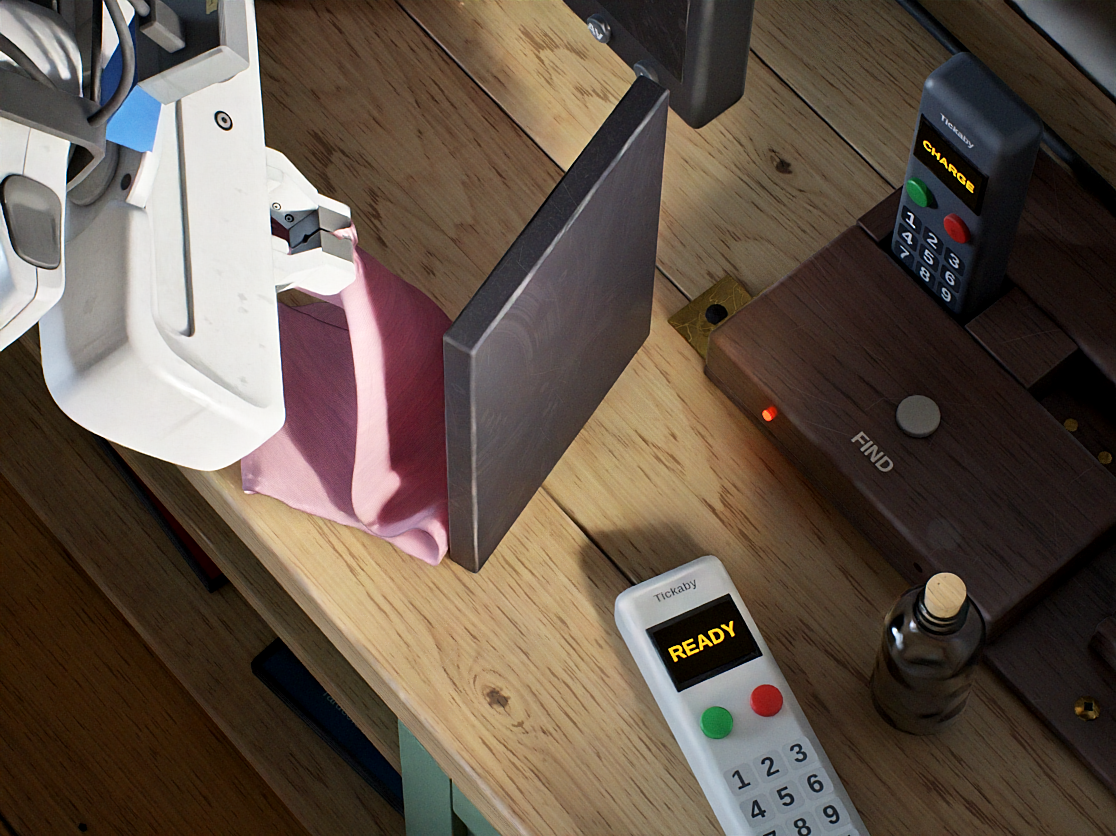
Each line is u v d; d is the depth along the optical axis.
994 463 1.350
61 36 1.122
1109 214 1.405
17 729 1.887
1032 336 1.378
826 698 1.341
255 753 1.777
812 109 1.471
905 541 1.338
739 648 1.321
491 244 1.435
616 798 1.320
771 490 1.384
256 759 1.776
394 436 1.354
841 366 1.370
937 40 1.482
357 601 1.357
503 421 1.277
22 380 1.878
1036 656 1.342
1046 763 1.330
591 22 1.402
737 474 1.387
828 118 1.467
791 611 1.359
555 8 1.492
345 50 1.480
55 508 1.842
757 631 1.328
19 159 1.095
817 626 1.356
